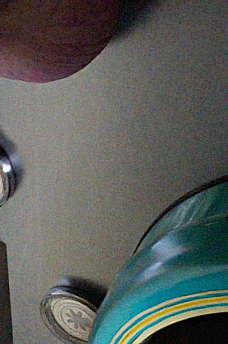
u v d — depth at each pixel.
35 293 0.315
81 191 0.257
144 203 0.245
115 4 0.183
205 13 0.188
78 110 0.233
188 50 0.198
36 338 0.340
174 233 0.203
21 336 0.346
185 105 0.210
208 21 0.189
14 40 0.172
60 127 0.242
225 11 0.185
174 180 0.232
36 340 0.342
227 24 0.187
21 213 0.283
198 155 0.220
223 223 0.188
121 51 0.209
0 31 0.165
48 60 0.181
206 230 0.190
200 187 0.225
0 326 0.069
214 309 0.181
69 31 0.174
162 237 0.207
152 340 0.204
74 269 0.290
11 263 0.310
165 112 0.216
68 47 0.179
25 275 0.310
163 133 0.221
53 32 0.172
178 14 0.192
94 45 0.185
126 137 0.230
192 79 0.203
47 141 0.249
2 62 0.182
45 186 0.265
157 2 0.193
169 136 0.221
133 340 0.209
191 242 0.188
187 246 0.188
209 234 0.187
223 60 0.194
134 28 0.202
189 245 0.187
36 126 0.247
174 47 0.200
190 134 0.216
